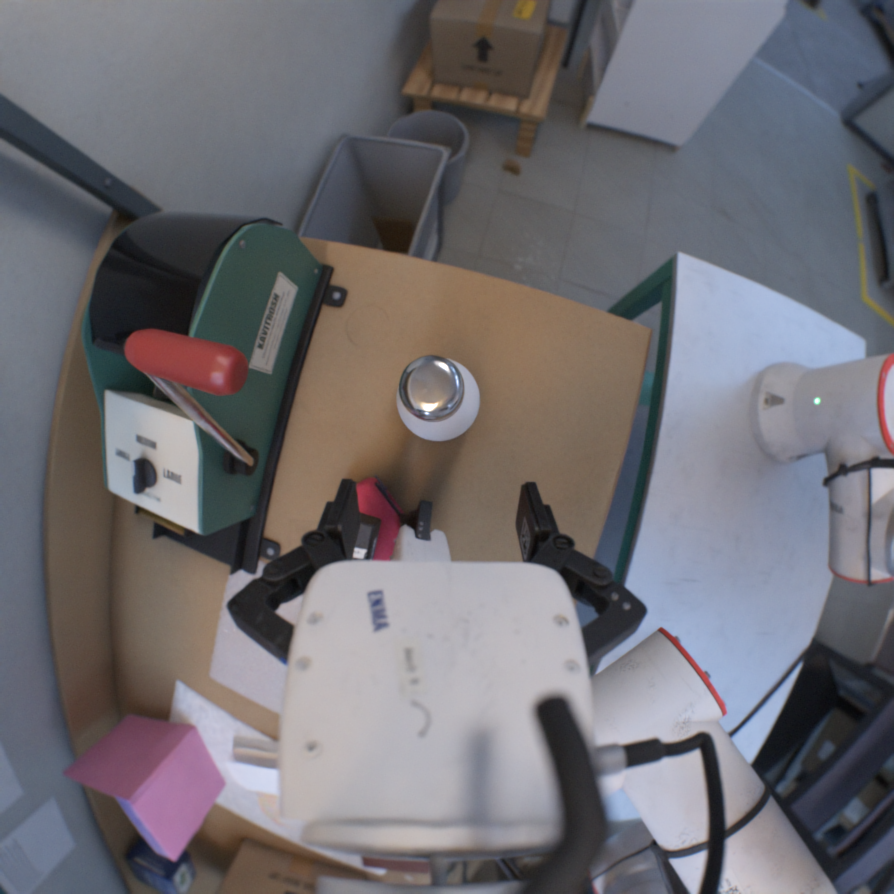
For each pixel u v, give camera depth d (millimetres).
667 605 477
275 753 501
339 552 160
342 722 89
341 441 509
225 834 546
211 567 521
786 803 733
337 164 879
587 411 499
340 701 95
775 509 468
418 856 75
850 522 308
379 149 890
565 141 1335
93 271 372
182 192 496
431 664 106
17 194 225
